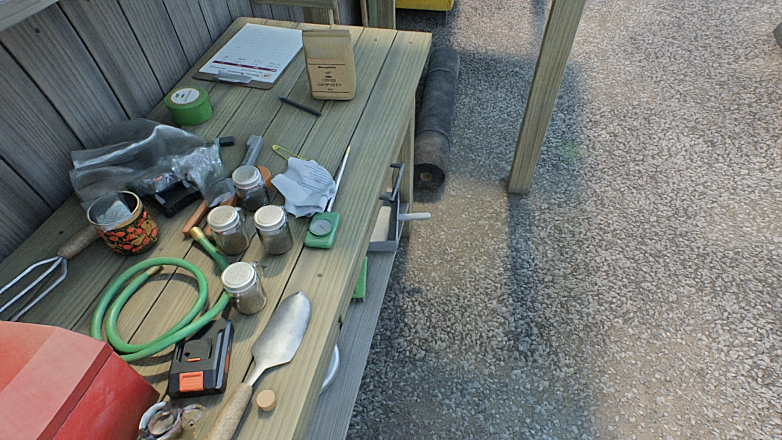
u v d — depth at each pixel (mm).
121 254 869
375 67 1283
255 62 1311
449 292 1812
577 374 1588
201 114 1130
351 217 924
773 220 1992
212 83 1258
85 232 882
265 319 781
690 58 2794
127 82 1112
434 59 2642
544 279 1837
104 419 599
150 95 1190
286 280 832
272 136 1102
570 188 2155
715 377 1576
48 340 555
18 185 902
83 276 856
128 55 1104
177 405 695
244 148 1077
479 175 2236
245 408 688
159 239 906
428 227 2033
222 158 1056
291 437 660
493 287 1821
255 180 878
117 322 790
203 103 1119
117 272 858
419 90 2720
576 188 2153
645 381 1569
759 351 1634
